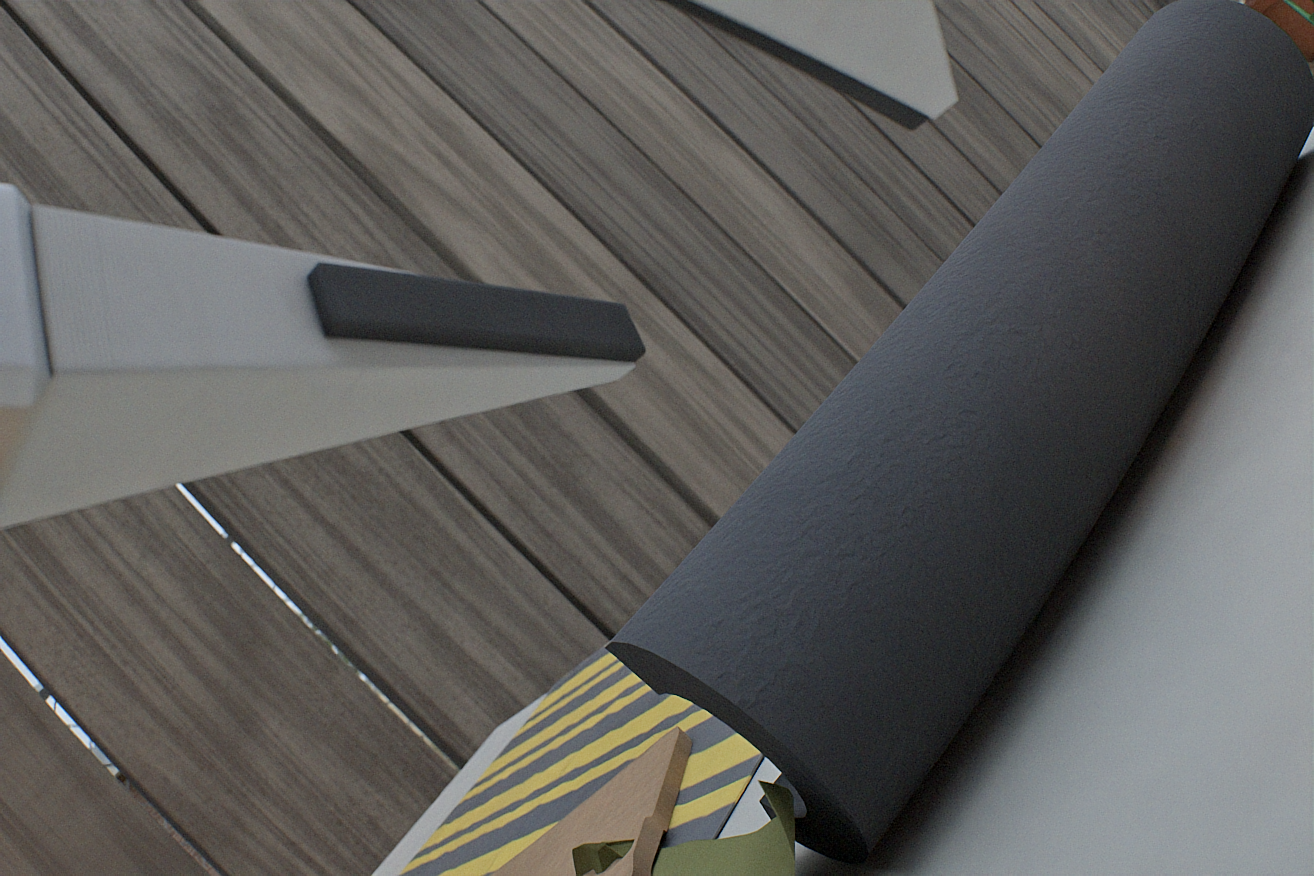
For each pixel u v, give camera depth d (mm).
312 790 543
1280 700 83
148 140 708
